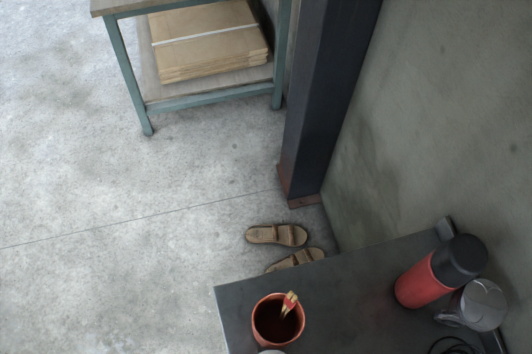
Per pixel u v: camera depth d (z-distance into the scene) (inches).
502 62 23.15
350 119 50.14
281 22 60.08
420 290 27.02
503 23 22.19
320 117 50.11
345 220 60.35
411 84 34.46
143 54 74.91
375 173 46.26
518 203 24.40
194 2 52.63
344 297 31.41
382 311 31.00
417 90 33.74
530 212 23.44
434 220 35.47
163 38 71.33
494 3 22.44
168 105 70.30
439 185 33.56
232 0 77.29
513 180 24.49
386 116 40.54
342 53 40.59
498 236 27.00
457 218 31.80
